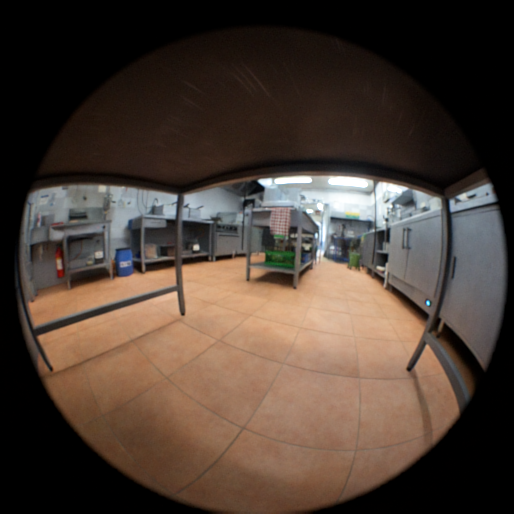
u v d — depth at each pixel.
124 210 1.845
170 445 0.160
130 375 0.358
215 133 0.303
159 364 0.478
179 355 0.567
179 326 0.800
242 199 5.196
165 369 0.462
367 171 0.385
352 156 0.348
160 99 0.118
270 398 0.407
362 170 0.393
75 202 0.894
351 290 1.670
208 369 0.521
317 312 1.106
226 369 0.536
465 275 0.289
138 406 0.246
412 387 0.280
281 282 1.926
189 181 0.666
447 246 0.270
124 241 1.976
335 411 0.320
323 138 0.298
